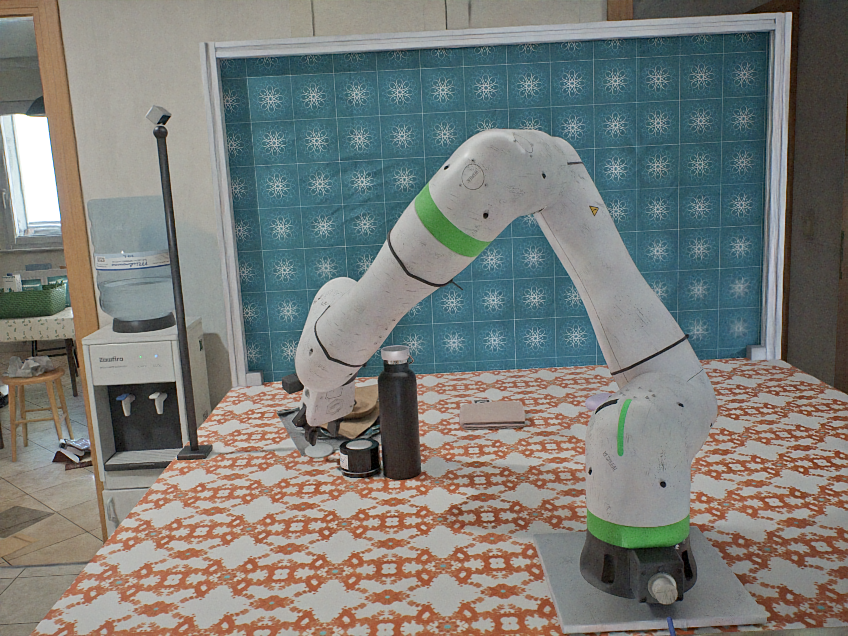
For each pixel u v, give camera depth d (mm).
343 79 2104
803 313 3636
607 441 1027
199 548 1268
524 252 2193
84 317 2992
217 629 1039
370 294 1212
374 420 1775
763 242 2194
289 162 2143
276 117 2121
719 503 1333
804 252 3597
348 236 2180
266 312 2217
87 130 2883
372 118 2123
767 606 1027
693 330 2238
